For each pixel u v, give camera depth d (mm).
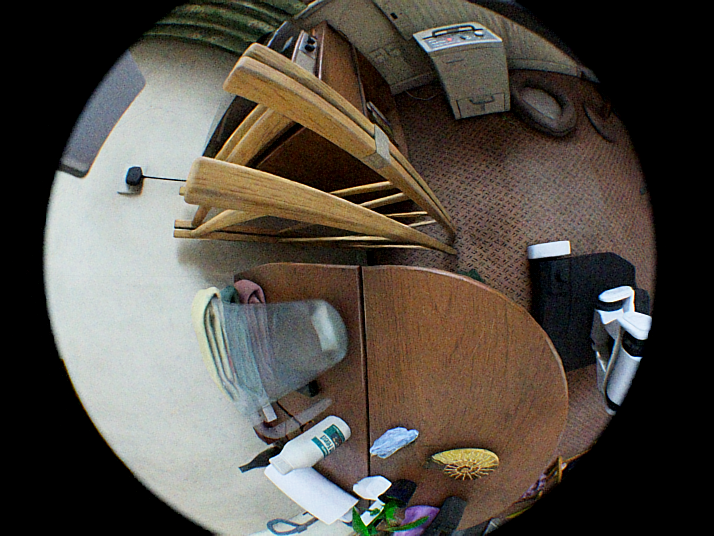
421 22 319
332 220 137
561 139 380
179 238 381
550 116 364
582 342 275
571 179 395
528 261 584
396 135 812
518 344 116
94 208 137
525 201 581
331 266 250
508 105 490
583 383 250
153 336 283
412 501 132
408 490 128
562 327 349
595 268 270
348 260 974
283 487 201
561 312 361
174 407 260
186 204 396
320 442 184
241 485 268
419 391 171
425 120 847
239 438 384
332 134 154
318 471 289
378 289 207
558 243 379
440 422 150
